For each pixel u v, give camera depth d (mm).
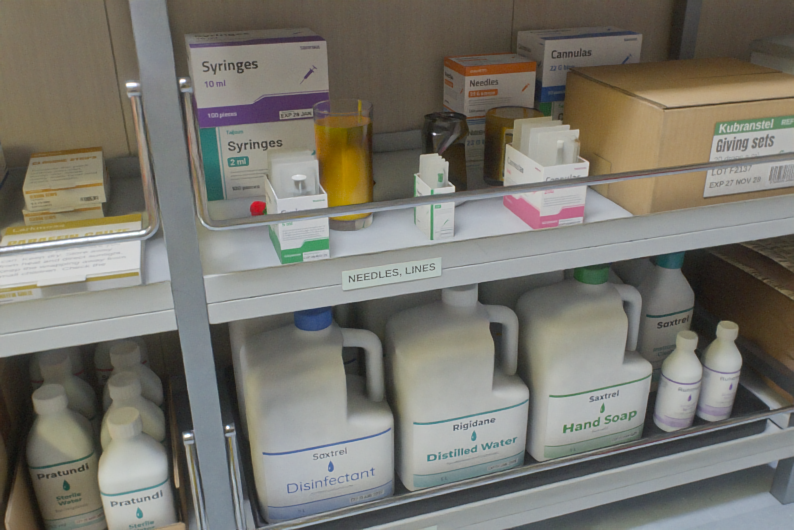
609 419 1094
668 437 1019
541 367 1042
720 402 1171
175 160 691
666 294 1191
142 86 657
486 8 1189
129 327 745
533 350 1053
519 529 1158
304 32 1039
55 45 1027
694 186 934
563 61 1111
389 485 1025
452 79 1124
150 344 1248
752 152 937
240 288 765
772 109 920
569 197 909
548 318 1025
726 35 1343
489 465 1058
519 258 855
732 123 910
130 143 1108
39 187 907
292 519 955
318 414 935
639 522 1170
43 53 1026
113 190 1063
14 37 1008
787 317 1217
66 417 929
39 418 922
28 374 1205
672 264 1177
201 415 809
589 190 1049
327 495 991
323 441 954
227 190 1022
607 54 1128
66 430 925
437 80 1213
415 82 1203
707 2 1305
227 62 953
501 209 987
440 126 943
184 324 760
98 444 1029
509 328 1040
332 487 988
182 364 1280
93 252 798
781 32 1376
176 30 1065
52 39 1023
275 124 1004
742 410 1213
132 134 1104
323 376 917
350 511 899
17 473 909
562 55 1107
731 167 866
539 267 868
